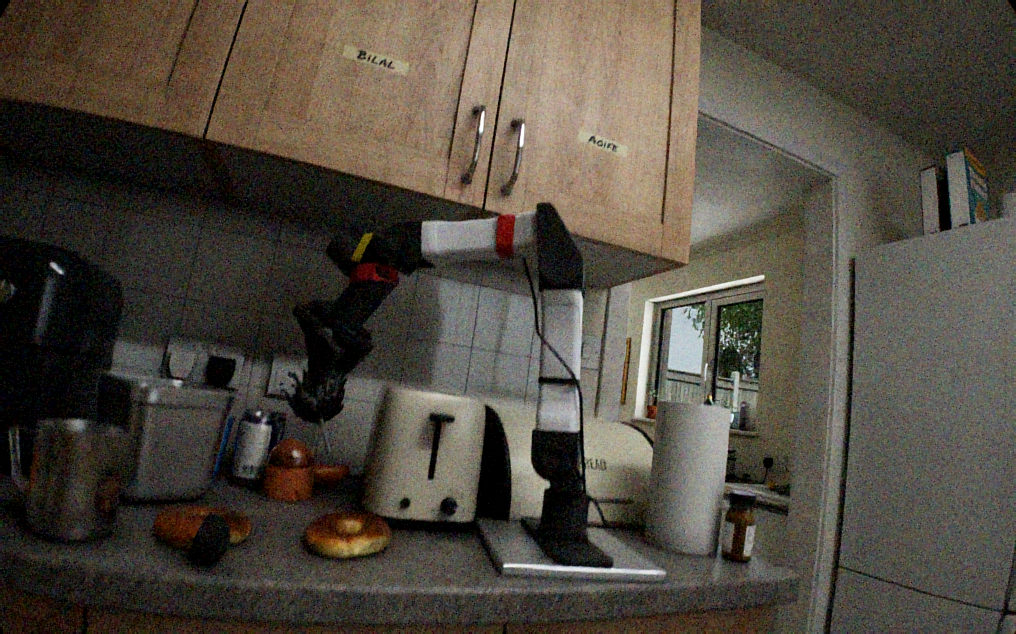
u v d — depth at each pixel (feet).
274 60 2.506
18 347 1.871
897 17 4.385
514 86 3.003
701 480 2.470
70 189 2.933
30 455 1.863
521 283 4.027
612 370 4.234
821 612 4.924
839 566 5.139
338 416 3.434
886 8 4.318
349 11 2.700
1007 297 3.917
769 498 6.807
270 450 2.605
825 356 5.389
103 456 1.447
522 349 3.977
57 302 1.992
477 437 2.401
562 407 2.232
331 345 2.444
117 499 1.518
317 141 2.555
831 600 5.060
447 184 2.790
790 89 5.530
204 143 2.410
